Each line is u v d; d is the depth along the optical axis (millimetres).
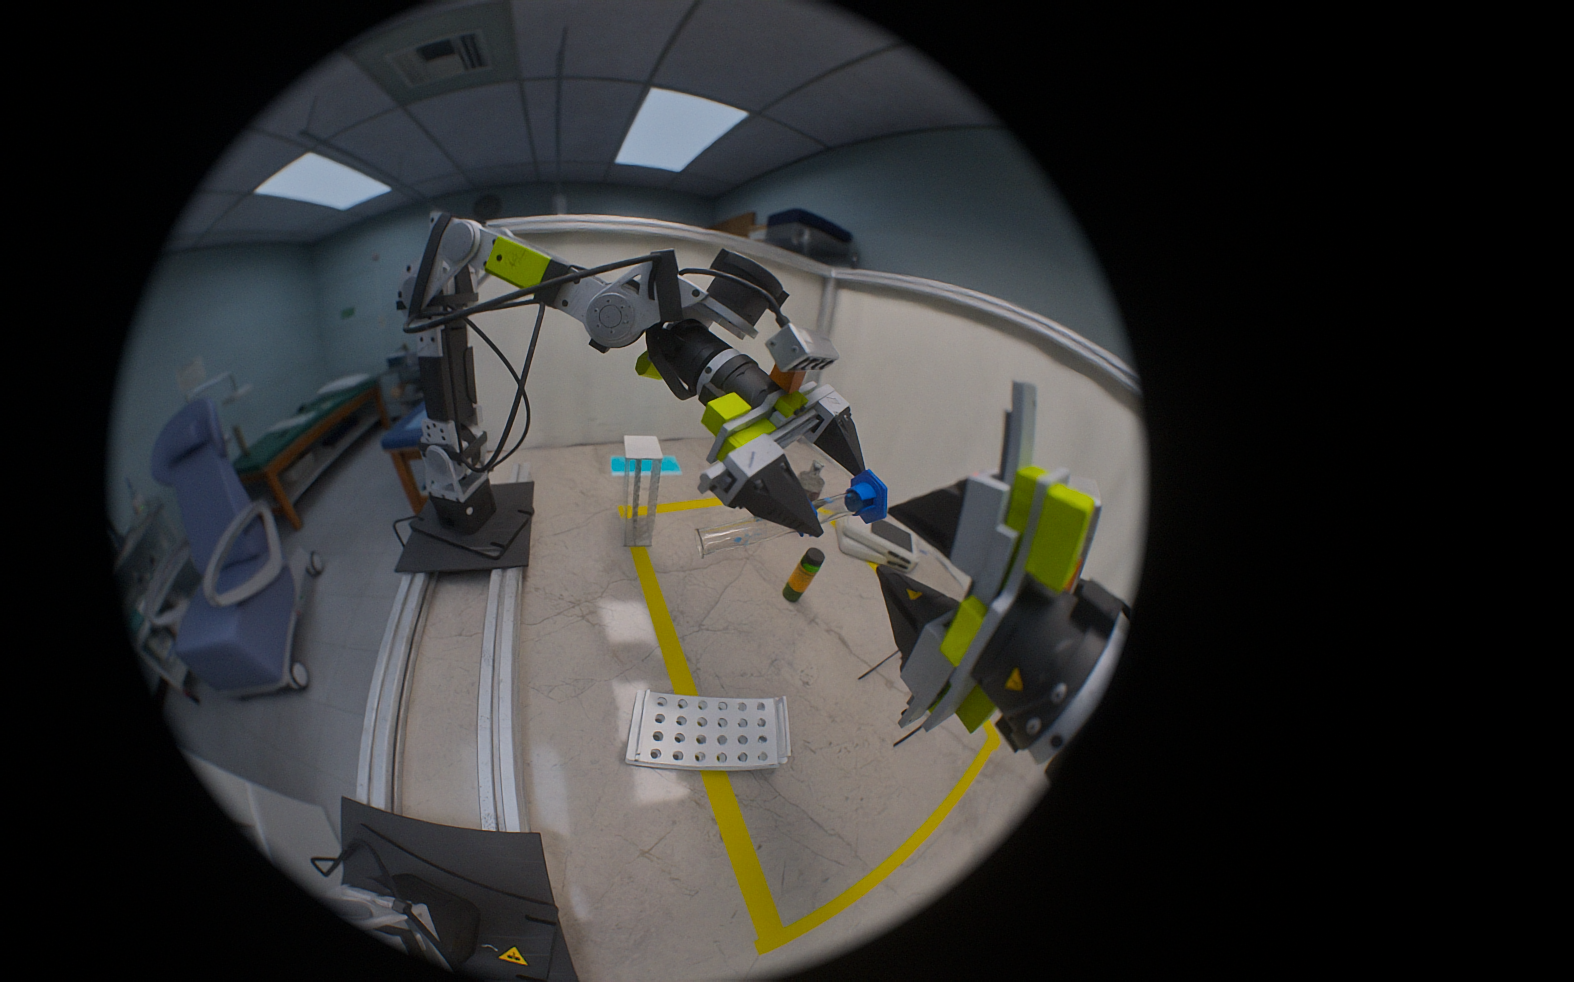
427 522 464
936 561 462
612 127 1050
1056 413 154
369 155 665
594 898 98
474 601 406
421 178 1261
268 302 1153
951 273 586
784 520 192
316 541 1336
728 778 218
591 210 2171
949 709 65
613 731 271
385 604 1105
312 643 810
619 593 440
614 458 787
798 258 607
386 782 145
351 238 1632
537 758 236
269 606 611
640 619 402
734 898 86
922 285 386
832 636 361
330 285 1823
